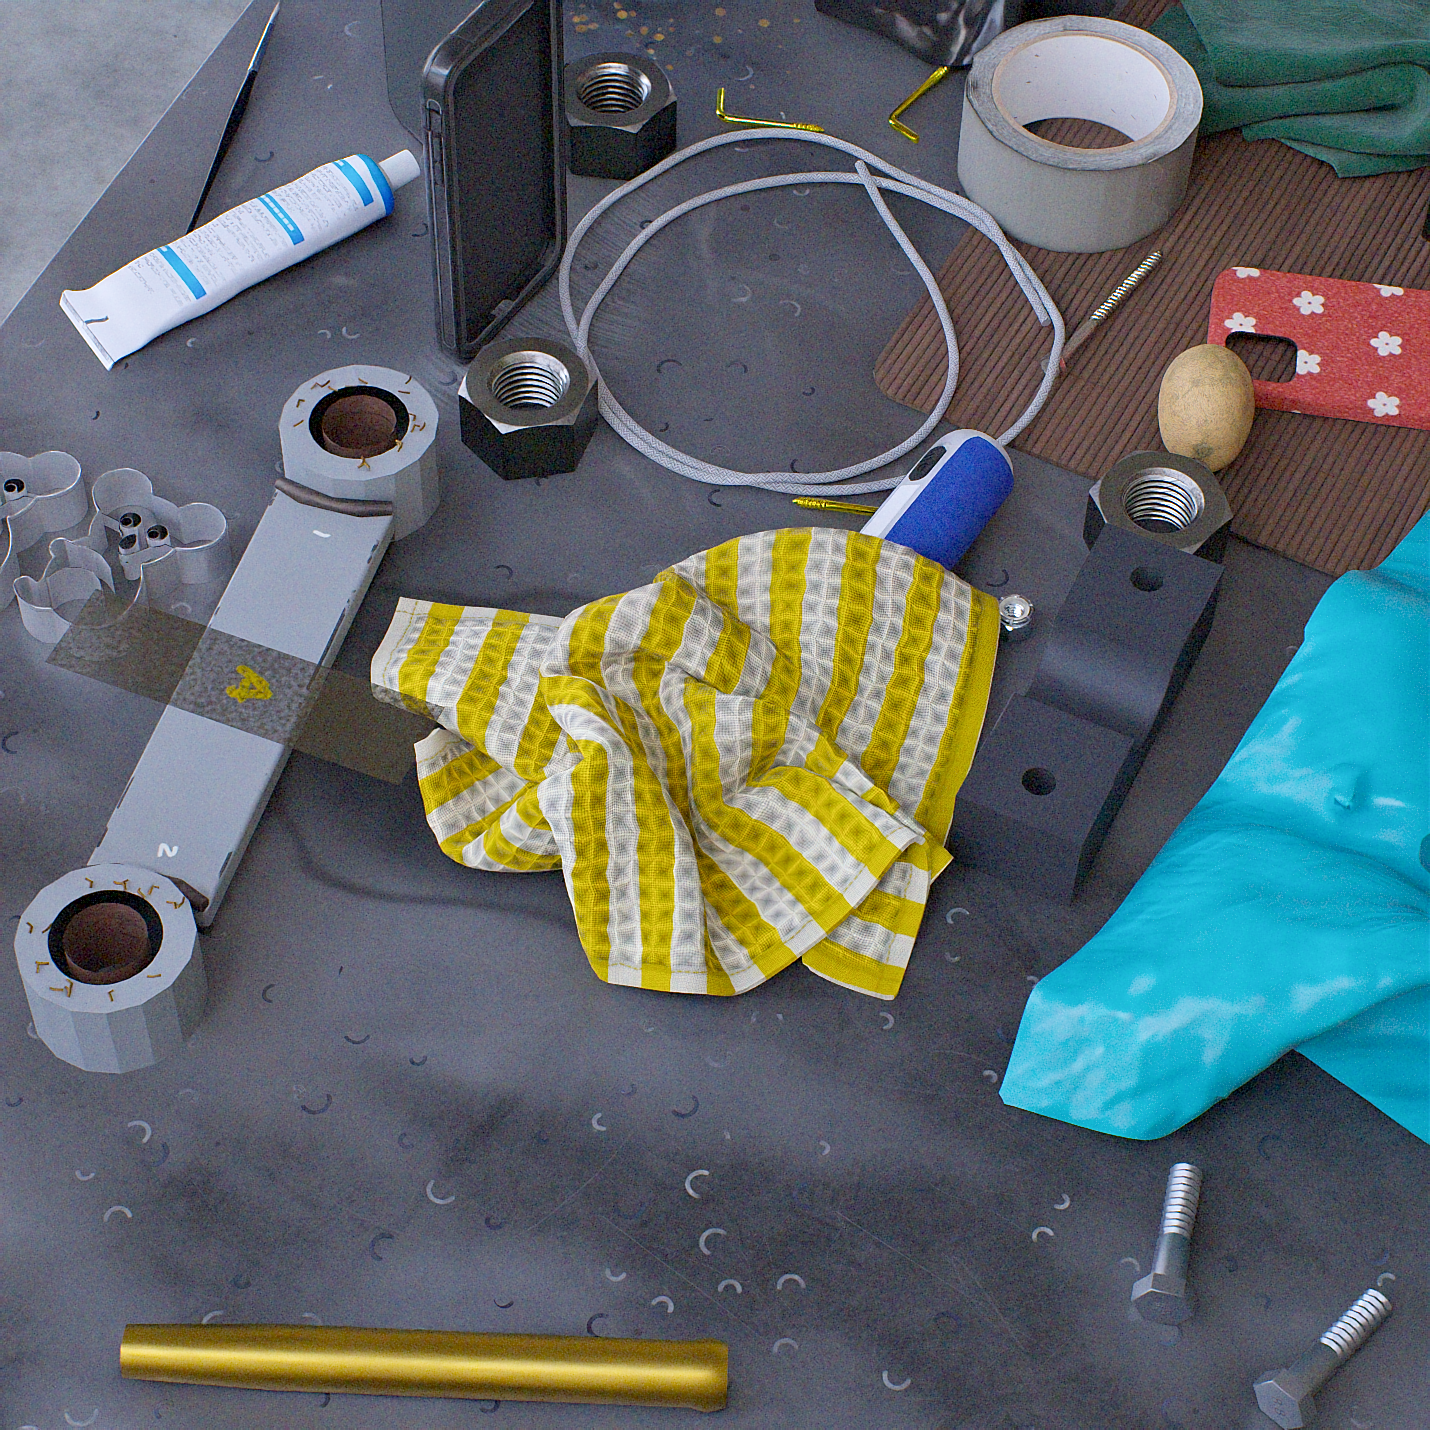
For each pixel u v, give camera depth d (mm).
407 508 1262
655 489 1292
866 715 1210
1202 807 1185
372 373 1274
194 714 1182
